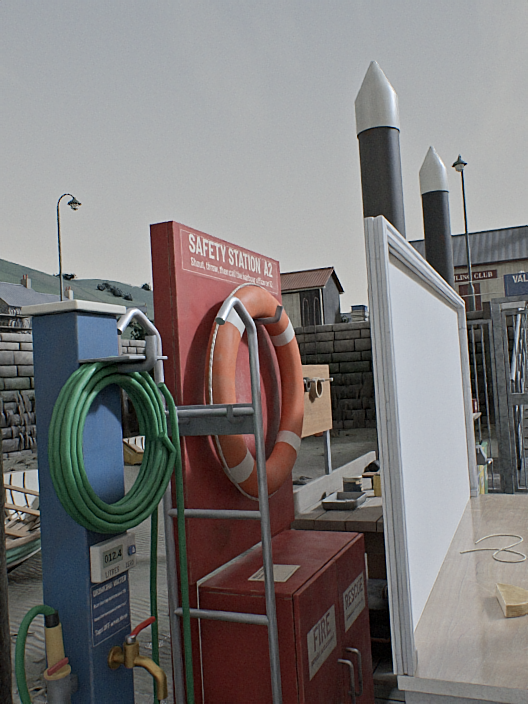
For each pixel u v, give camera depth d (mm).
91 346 1352
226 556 1921
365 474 3425
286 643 1683
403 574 1155
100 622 1314
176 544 1751
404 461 1373
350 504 2609
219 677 1758
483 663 1180
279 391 2395
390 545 1165
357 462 3451
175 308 1767
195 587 1781
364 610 2217
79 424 1223
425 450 1658
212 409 1657
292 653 1676
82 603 1293
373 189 6205
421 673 1156
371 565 3023
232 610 1747
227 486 1959
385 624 2522
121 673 1365
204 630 1779
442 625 1367
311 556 2015
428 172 9646
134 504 1361
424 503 1582
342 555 2037
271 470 2038
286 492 2387
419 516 1500
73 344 1315
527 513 2348
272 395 2331
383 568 3001
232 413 1602
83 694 1288
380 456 1175
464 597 1526
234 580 1817
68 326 1321
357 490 2882
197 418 1716
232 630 1745
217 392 1776
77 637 1296
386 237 1202
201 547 1791
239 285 2140
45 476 1337
